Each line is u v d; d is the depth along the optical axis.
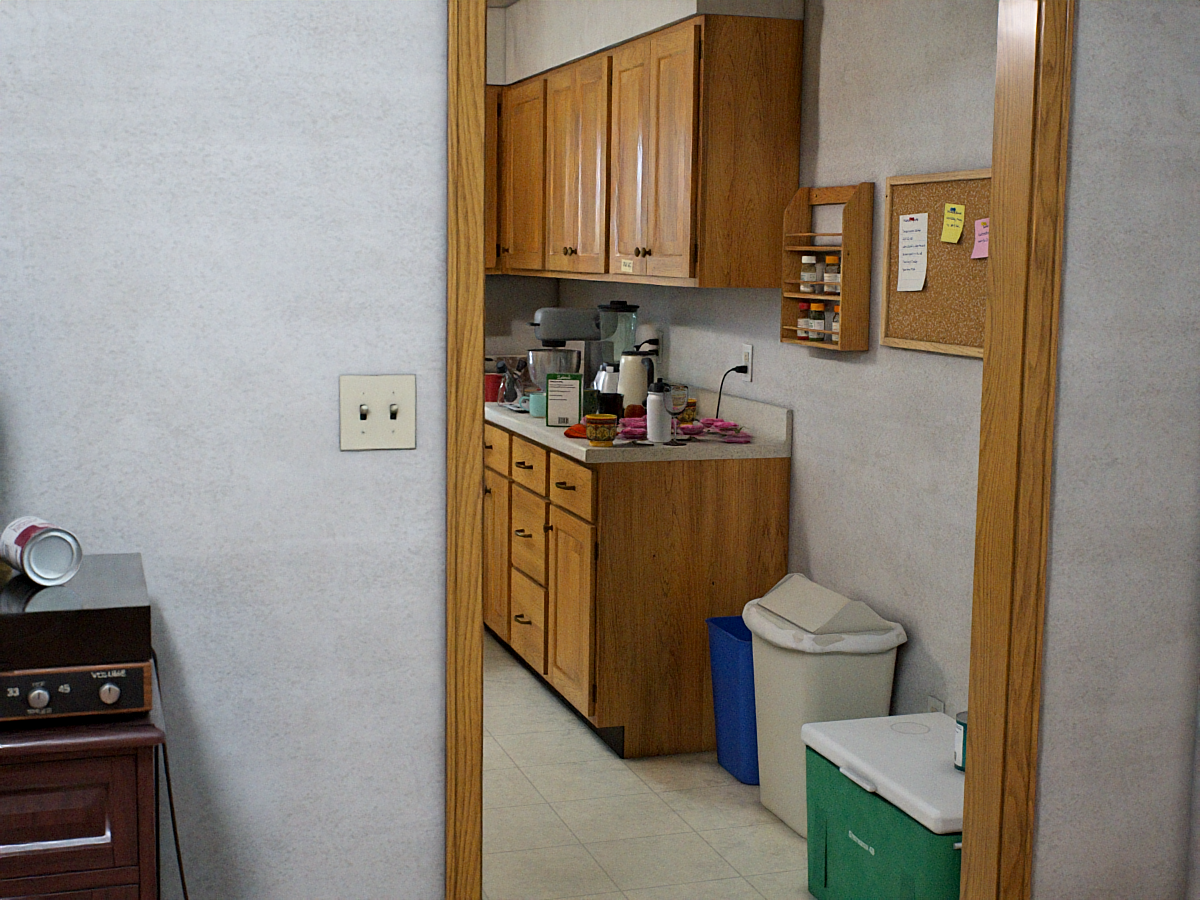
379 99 2.357
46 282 2.242
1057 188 2.724
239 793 2.417
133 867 1.939
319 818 2.462
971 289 3.663
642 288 5.861
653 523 4.541
